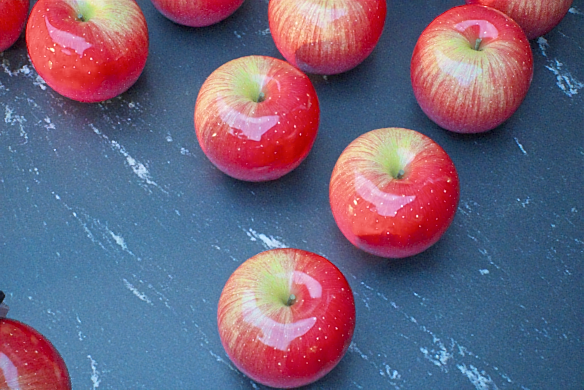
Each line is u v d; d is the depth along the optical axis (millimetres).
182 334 798
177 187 857
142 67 874
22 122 883
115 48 842
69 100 894
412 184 777
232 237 837
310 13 853
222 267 824
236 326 732
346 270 825
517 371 789
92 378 781
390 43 927
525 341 801
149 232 837
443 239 839
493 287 821
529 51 847
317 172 866
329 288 736
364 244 795
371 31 866
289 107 807
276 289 741
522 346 799
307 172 865
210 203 850
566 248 838
